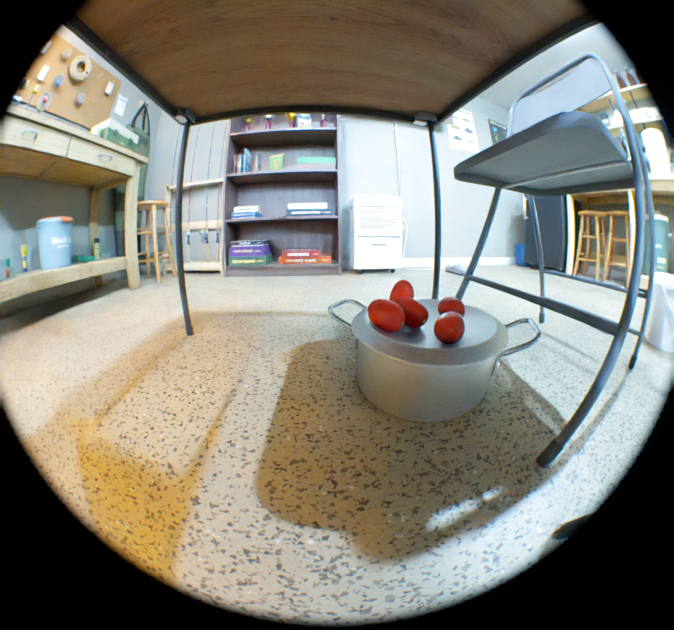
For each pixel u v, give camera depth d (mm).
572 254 1192
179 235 534
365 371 345
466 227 2020
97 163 616
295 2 183
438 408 259
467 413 271
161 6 91
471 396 258
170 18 131
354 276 1600
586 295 688
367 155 1860
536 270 1623
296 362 482
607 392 127
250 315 788
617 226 803
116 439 143
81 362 267
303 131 1526
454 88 406
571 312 187
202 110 493
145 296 937
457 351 252
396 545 81
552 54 583
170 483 123
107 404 201
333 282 1398
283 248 1869
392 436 255
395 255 1656
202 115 521
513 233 2086
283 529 106
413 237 1984
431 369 257
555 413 181
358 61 362
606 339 277
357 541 93
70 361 243
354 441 252
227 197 1551
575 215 1243
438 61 318
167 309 779
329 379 417
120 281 1276
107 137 668
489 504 95
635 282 76
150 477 116
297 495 158
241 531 92
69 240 564
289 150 1768
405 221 1960
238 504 129
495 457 164
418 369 265
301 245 1878
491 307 777
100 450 102
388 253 1650
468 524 80
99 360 313
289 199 1823
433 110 543
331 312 445
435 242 629
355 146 1841
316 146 1783
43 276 346
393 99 516
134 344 446
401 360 266
